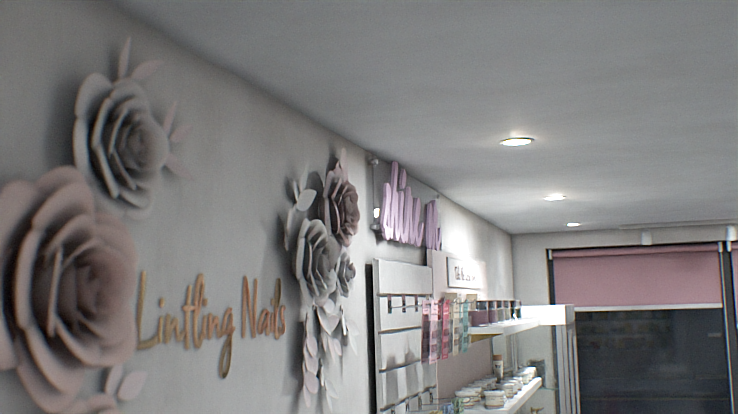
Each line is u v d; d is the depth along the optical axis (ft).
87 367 3.297
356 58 4.864
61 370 2.952
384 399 7.384
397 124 6.668
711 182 10.624
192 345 4.428
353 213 6.423
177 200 4.369
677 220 15.737
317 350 6.216
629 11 4.209
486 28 4.403
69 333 3.153
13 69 3.226
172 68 4.403
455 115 6.412
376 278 7.471
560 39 4.626
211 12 4.044
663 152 8.324
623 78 5.484
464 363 11.084
